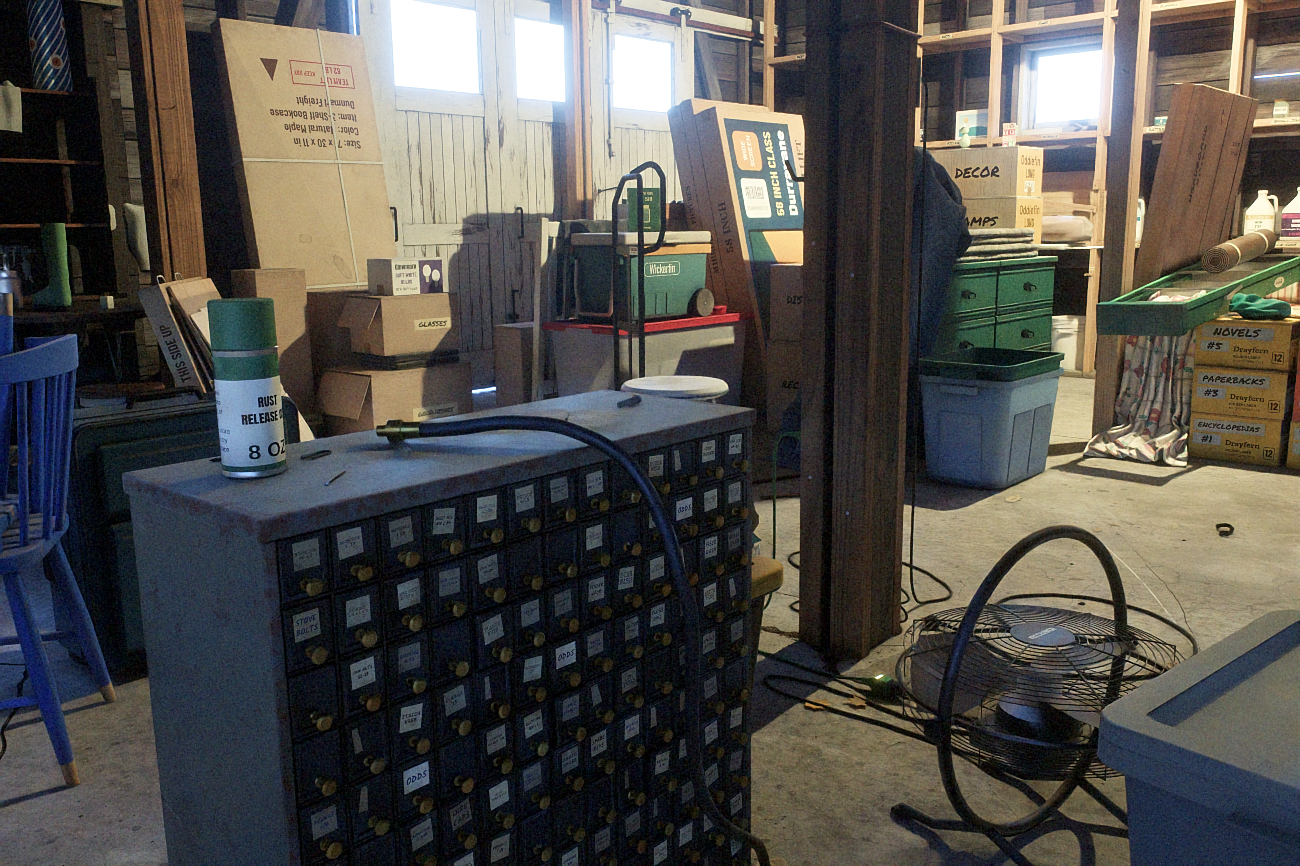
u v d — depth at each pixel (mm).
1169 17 6667
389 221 5831
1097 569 3164
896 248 2484
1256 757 1172
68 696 2403
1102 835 1802
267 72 5356
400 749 956
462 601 970
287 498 889
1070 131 6958
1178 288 4693
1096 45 7112
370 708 907
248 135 5269
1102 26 6938
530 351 5334
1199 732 1278
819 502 2555
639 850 1197
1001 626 1801
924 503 3930
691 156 5838
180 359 4057
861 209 2365
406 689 952
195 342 4128
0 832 1861
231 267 5493
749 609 1328
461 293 6538
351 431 5017
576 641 1106
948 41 7474
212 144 5453
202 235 4899
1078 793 1934
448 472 974
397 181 6102
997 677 1633
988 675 1646
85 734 2220
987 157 5622
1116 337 4755
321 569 876
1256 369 4412
